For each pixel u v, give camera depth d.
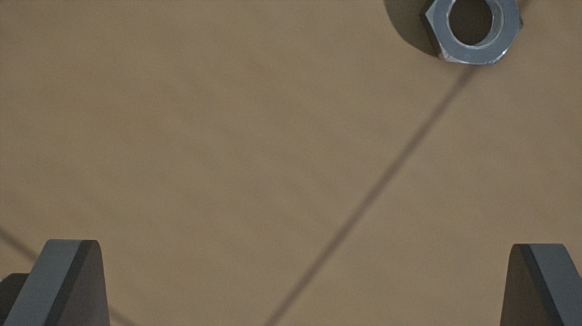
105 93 0.235
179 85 0.236
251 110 0.239
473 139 0.245
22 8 0.229
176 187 0.241
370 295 0.250
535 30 0.242
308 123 0.241
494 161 0.247
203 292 0.246
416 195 0.247
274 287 0.248
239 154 0.241
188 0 0.233
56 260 0.116
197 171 0.240
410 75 0.241
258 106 0.239
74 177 0.238
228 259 0.245
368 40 0.238
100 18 0.231
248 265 0.246
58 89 0.234
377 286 0.250
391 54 0.239
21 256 0.240
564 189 0.250
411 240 0.249
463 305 0.253
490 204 0.249
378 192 0.246
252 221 0.244
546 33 0.242
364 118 0.242
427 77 0.241
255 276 0.247
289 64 0.238
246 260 0.246
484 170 0.247
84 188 0.239
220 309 0.248
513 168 0.248
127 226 0.241
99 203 0.240
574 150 0.248
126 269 0.243
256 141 0.240
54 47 0.232
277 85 0.238
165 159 0.239
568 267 0.114
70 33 0.231
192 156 0.240
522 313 0.117
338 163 0.243
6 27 0.230
